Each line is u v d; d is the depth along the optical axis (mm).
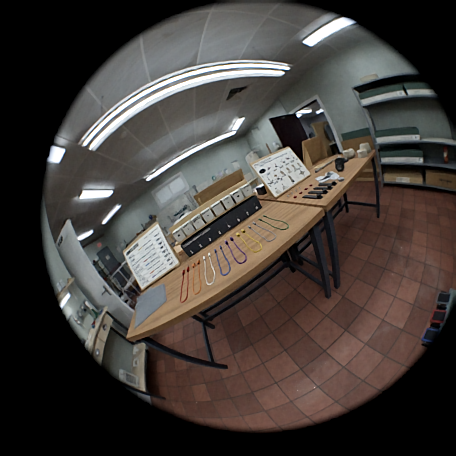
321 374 290
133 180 2499
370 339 325
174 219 4717
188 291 418
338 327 558
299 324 740
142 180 3015
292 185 934
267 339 719
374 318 434
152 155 2248
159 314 329
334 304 739
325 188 638
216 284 399
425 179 721
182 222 730
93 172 833
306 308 841
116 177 1646
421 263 394
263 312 984
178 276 560
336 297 781
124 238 3678
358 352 300
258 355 601
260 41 539
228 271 433
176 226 716
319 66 1166
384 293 525
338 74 1063
